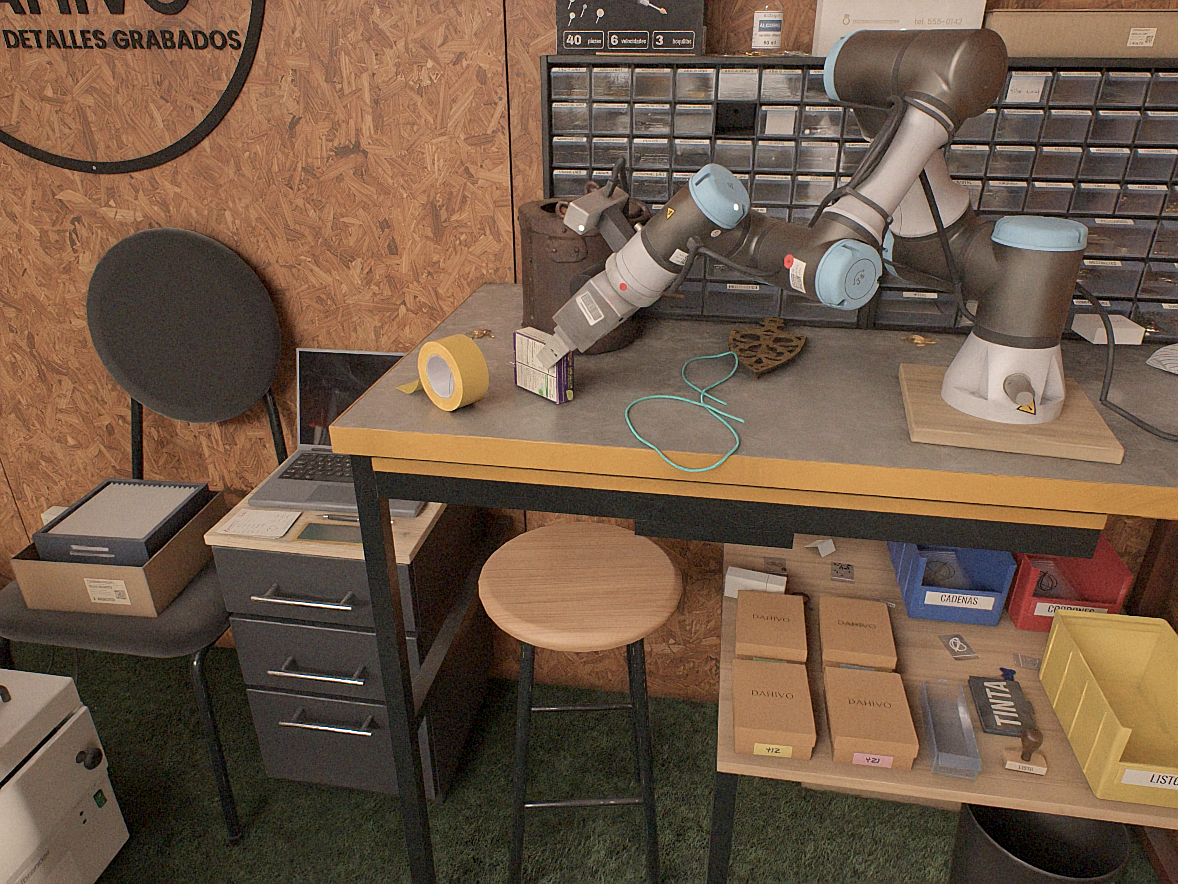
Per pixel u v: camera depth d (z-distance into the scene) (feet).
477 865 4.798
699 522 3.038
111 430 5.785
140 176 4.921
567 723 5.829
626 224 2.819
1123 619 3.870
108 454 5.883
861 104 2.724
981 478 2.718
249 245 5.005
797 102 3.727
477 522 5.412
